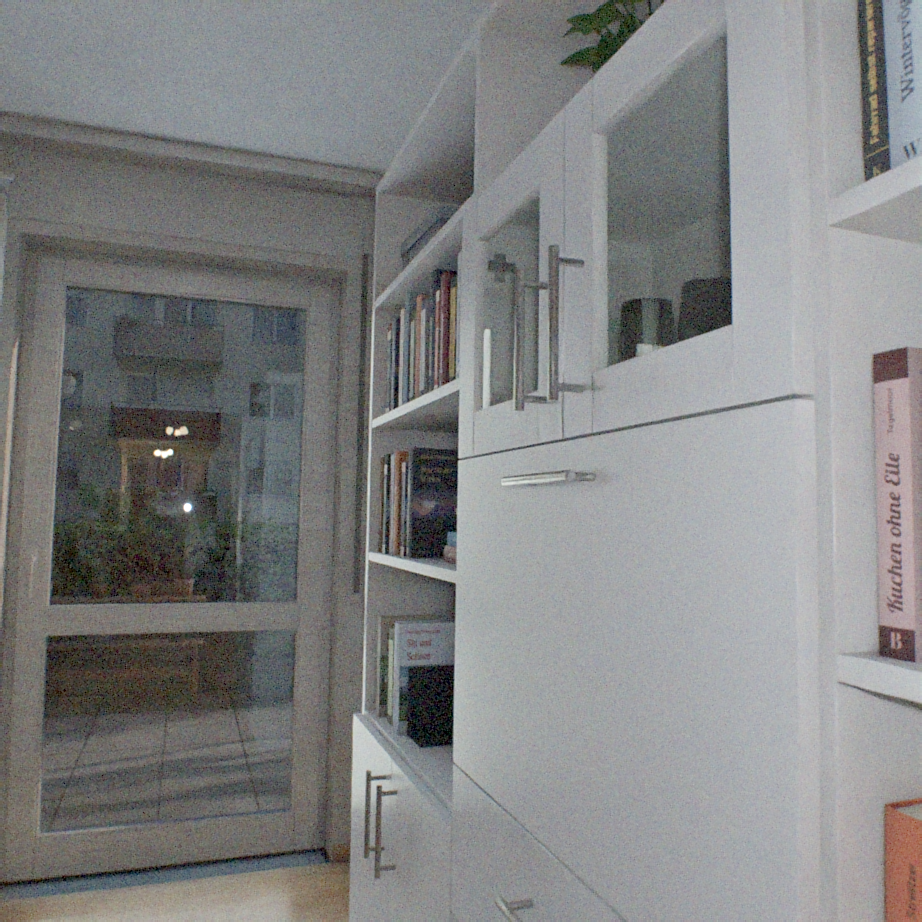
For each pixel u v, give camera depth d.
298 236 2.842
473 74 1.301
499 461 0.972
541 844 0.819
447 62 2.065
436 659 1.545
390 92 2.219
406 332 1.558
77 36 1.961
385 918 1.390
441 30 1.926
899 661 0.458
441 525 1.526
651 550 0.648
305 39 1.971
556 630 0.805
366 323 2.887
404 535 1.565
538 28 1.173
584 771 0.737
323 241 2.872
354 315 2.902
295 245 2.836
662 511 0.636
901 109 0.468
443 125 1.476
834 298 0.505
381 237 1.788
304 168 2.666
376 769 1.495
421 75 2.129
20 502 2.601
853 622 0.492
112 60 2.068
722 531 0.563
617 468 0.705
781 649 0.502
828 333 0.503
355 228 2.917
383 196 1.796
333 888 2.541
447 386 1.247
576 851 0.744
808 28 0.528
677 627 0.609
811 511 0.500
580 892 0.733
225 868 2.666
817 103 0.518
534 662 0.852
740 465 0.548
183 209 2.711
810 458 0.503
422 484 1.518
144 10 1.857
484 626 0.996
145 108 2.320
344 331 2.914
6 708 2.544
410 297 1.558
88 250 2.715
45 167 2.569
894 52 0.475
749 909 0.517
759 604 0.523
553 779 0.796
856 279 0.513
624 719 0.675
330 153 2.605
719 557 0.565
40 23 1.906
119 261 2.759
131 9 1.853
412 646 1.531
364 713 1.700
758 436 0.532
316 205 2.873
